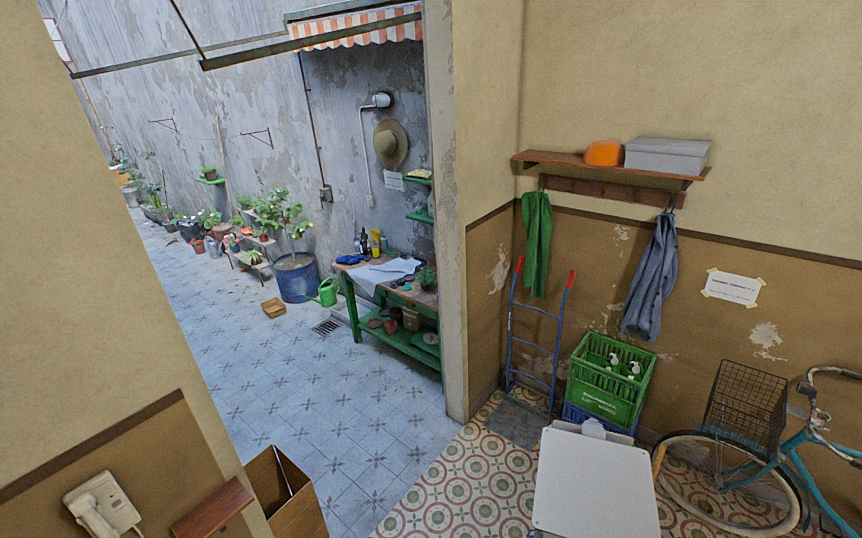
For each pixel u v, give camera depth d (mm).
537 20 2031
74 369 955
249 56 1270
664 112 1836
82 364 965
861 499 1946
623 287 2304
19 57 759
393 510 2334
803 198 1643
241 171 4936
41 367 906
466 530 2214
